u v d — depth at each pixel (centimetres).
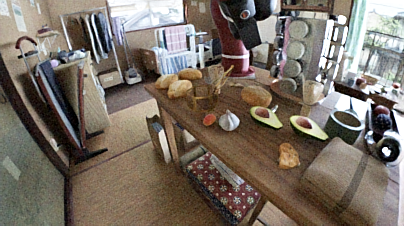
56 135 109.0
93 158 118.4
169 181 100.1
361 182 17.3
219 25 61.6
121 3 237.1
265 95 45.7
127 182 99.0
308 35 36.5
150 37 298.8
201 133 37.8
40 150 76.5
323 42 35.5
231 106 48.2
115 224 72.3
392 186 17.4
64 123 95.8
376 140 27.3
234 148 32.7
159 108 73.4
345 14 152.4
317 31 34.3
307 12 31.4
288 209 21.0
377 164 19.3
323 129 35.0
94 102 141.4
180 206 84.1
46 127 95.2
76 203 80.8
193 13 333.4
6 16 58.0
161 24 306.4
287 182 24.1
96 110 145.7
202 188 85.5
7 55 59.5
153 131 107.5
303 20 35.8
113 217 76.0
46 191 64.2
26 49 87.4
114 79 250.3
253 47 41.4
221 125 36.7
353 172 19.2
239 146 33.1
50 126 103.0
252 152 31.2
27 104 75.8
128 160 117.3
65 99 108.5
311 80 42.0
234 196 72.1
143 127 156.5
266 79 67.3
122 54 278.1
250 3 28.6
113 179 100.7
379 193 15.0
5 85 54.1
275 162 28.3
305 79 42.3
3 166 39.3
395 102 104.4
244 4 28.2
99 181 98.3
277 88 53.2
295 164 26.3
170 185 97.3
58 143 107.2
